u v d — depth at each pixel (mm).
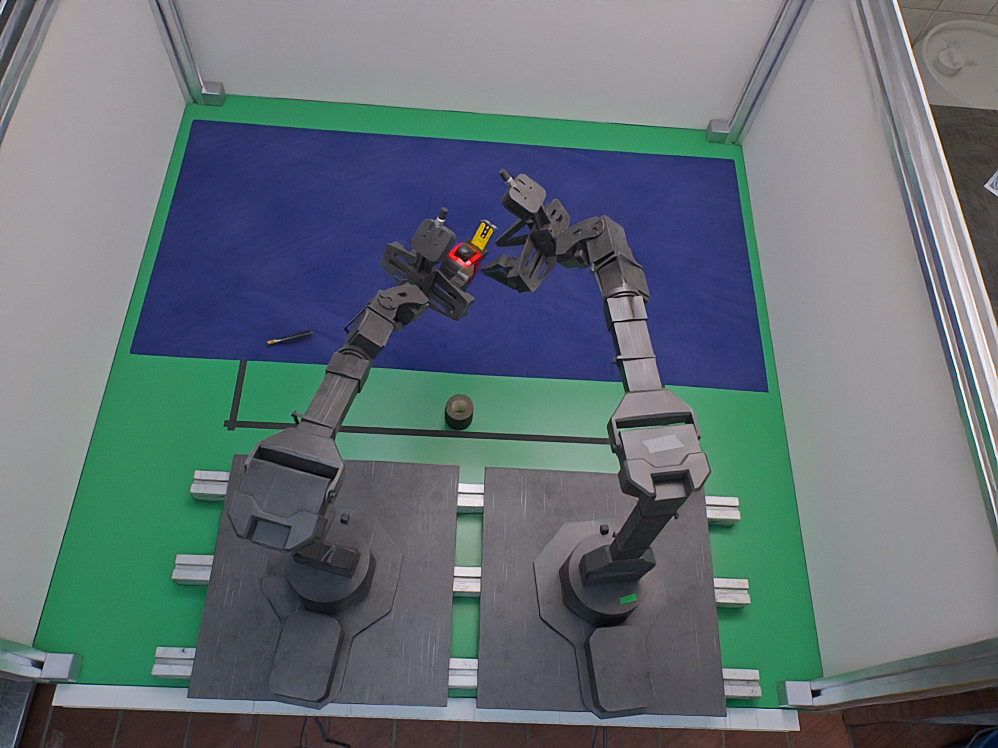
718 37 1567
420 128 1730
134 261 1489
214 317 1476
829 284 1318
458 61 1637
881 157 1177
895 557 1080
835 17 1353
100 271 1350
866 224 1209
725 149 1769
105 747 1774
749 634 1283
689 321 1551
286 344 1462
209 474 1297
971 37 2197
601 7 1513
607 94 1706
